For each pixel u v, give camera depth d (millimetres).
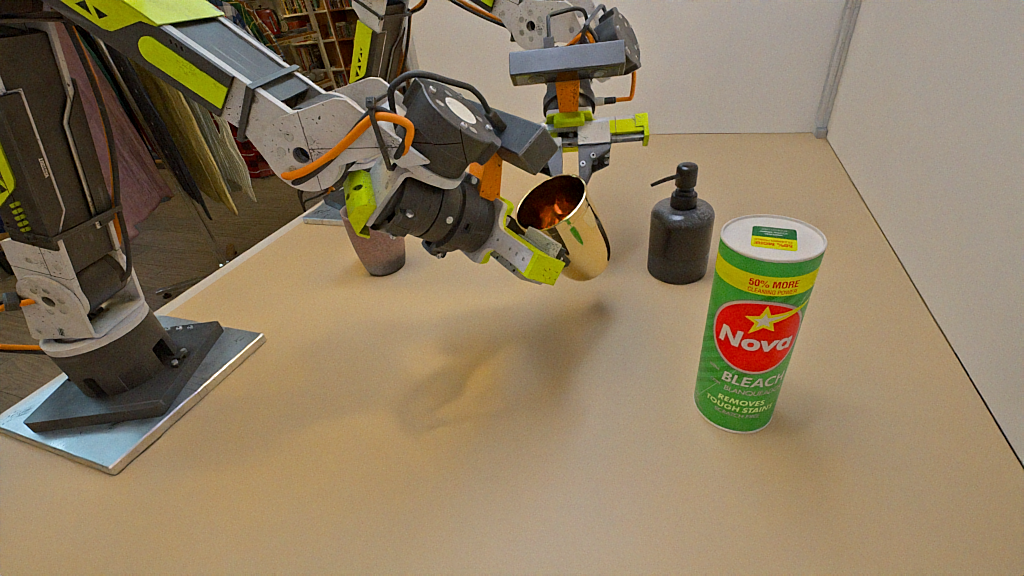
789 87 930
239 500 397
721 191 783
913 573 297
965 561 299
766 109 965
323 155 310
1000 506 324
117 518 397
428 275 668
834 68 872
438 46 1123
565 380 469
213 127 1695
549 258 360
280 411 479
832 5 837
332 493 393
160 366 512
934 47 540
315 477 408
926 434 375
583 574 318
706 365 385
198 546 367
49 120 363
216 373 521
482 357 511
